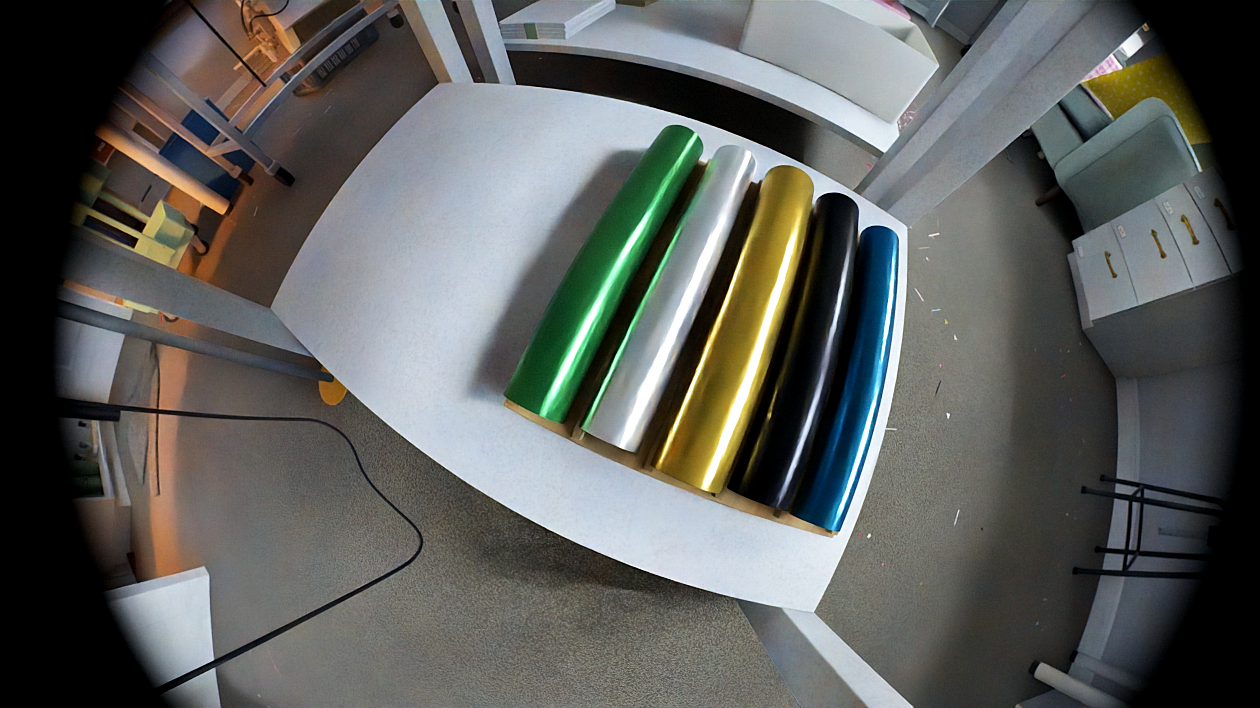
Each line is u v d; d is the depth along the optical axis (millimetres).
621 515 241
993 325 444
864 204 329
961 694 252
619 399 212
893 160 334
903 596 324
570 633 307
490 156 318
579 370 225
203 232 421
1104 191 330
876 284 248
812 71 377
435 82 534
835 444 219
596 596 323
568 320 218
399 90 533
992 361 425
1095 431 406
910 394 399
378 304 270
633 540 236
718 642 311
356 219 295
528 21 367
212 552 229
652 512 242
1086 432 403
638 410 213
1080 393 430
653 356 220
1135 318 291
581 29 410
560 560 332
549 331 216
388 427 353
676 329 228
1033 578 312
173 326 337
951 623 304
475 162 316
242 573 239
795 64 379
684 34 414
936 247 473
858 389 225
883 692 100
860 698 97
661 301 229
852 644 306
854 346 243
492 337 268
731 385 208
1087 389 436
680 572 231
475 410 253
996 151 166
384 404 248
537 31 384
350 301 269
